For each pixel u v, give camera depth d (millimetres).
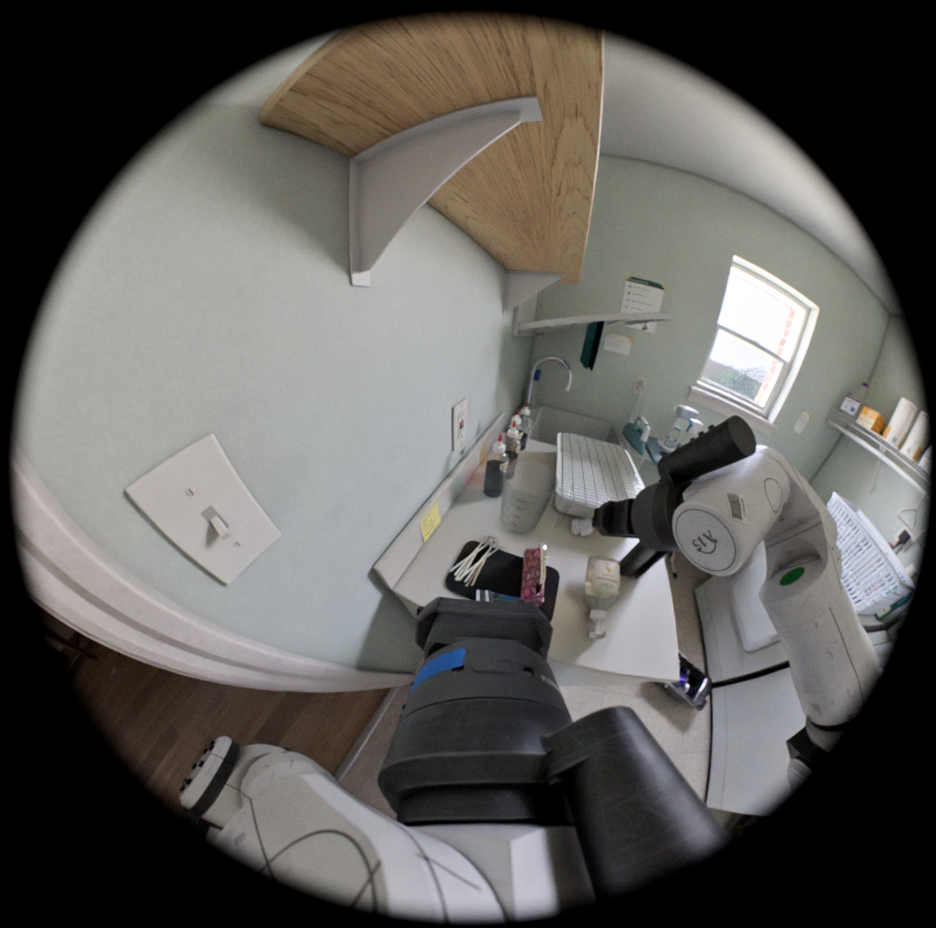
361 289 160
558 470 575
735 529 75
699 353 740
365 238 125
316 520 198
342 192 87
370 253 133
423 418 349
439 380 359
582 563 419
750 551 70
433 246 214
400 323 228
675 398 934
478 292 377
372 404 235
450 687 65
